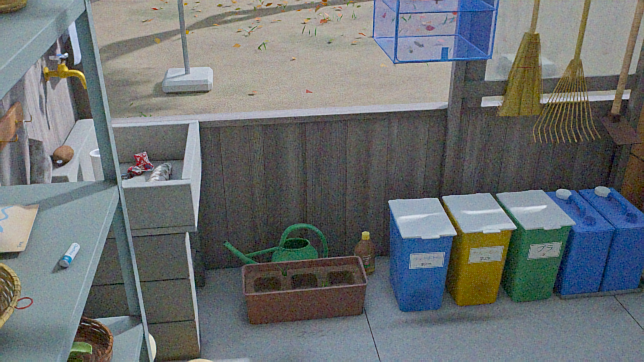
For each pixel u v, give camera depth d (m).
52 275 0.925
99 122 1.147
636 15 2.497
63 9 0.900
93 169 2.120
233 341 2.435
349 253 2.924
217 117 2.530
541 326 2.512
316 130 2.603
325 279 2.578
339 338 2.450
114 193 1.153
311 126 2.591
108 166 1.190
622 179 2.873
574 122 2.759
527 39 2.465
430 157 2.741
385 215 2.852
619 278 2.665
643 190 2.949
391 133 2.658
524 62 2.508
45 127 2.008
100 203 1.117
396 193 2.804
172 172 2.419
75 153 2.105
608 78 2.641
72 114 2.333
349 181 2.741
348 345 2.414
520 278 2.579
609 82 2.651
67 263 0.935
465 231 2.415
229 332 2.481
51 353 0.779
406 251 2.430
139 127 2.431
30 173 1.786
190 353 2.334
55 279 0.916
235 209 2.727
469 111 2.644
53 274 0.927
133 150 2.473
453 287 2.641
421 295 2.551
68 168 2.004
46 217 1.074
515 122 2.718
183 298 2.211
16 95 1.770
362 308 2.561
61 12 0.885
